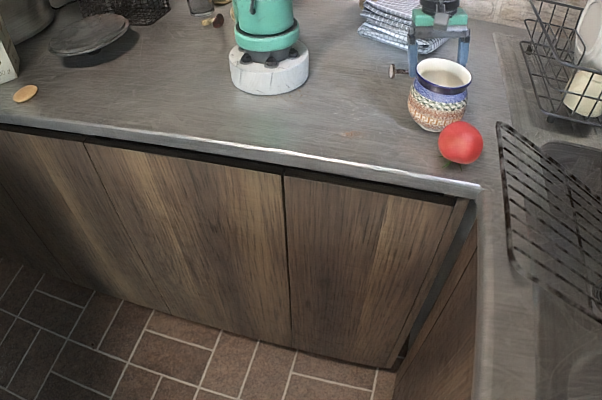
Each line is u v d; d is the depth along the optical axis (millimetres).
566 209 703
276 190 719
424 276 784
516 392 372
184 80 767
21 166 915
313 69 771
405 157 602
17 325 1407
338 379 1265
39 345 1356
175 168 752
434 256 735
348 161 602
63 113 724
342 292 911
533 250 480
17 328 1399
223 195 771
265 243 851
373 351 1105
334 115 674
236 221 822
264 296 1029
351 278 859
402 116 667
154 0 973
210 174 737
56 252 1246
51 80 813
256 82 699
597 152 605
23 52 928
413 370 897
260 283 984
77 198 943
